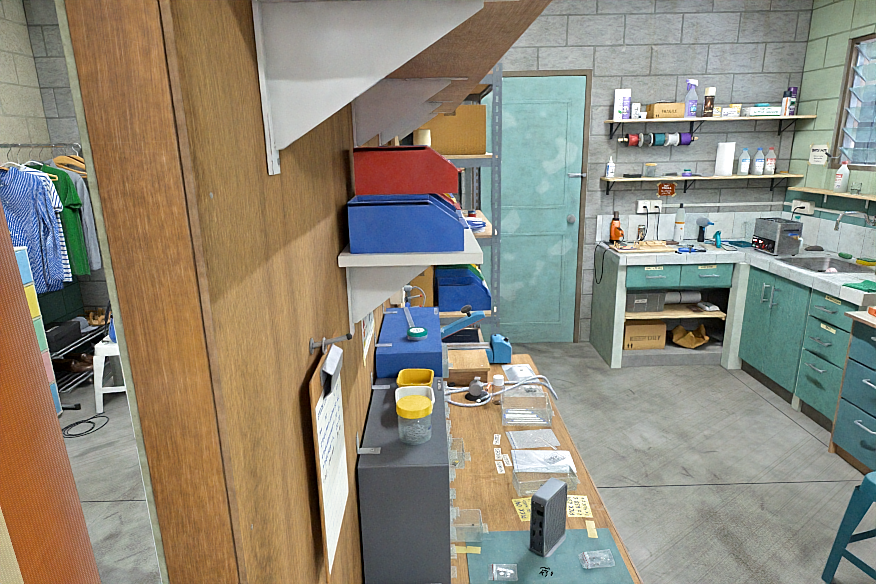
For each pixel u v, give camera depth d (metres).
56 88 3.837
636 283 3.703
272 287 0.460
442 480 0.912
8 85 3.544
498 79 2.155
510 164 4.019
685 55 3.840
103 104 0.297
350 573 0.842
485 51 0.700
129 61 0.291
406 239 0.787
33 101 3.768
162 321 0.330
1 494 0.300
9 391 0.303
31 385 0.315
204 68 0.329
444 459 0.921
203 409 0.346
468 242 0.863
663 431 3.038
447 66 0.831
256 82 0.430
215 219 0.340
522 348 4.297
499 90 2.165
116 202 0.311
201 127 0.322
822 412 2.985
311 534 0.583
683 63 3.854
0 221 0.296
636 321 4.006
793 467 2.683
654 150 4.009
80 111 0.299
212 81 0.341
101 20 0.286
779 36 3.816
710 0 3.749
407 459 0.924
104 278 4.199
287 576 0.485
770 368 3.433
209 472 0.358
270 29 0.433
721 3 3.755
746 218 4.138
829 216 3.659
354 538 0.893
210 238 0.332
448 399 1.688
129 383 0.342
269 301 0.451
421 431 0.975
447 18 0.433
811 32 3.787
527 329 4.360
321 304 0.667
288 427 0.501
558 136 3.971
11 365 0.304
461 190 4.040
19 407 0.309
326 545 0.579
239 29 0.393
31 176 3.126
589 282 4.267
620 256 3.636
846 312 2.612
